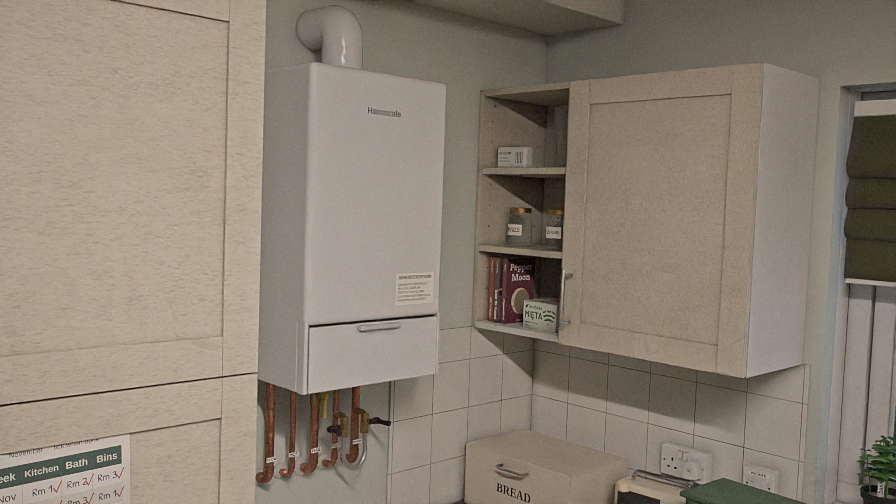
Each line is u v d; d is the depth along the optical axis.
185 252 1.304
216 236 1.338
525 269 2.594
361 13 2.233
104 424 1.229
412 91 1.980
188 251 1.307
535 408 2.799
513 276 2.558
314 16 2.042
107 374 1.227
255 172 1.371
